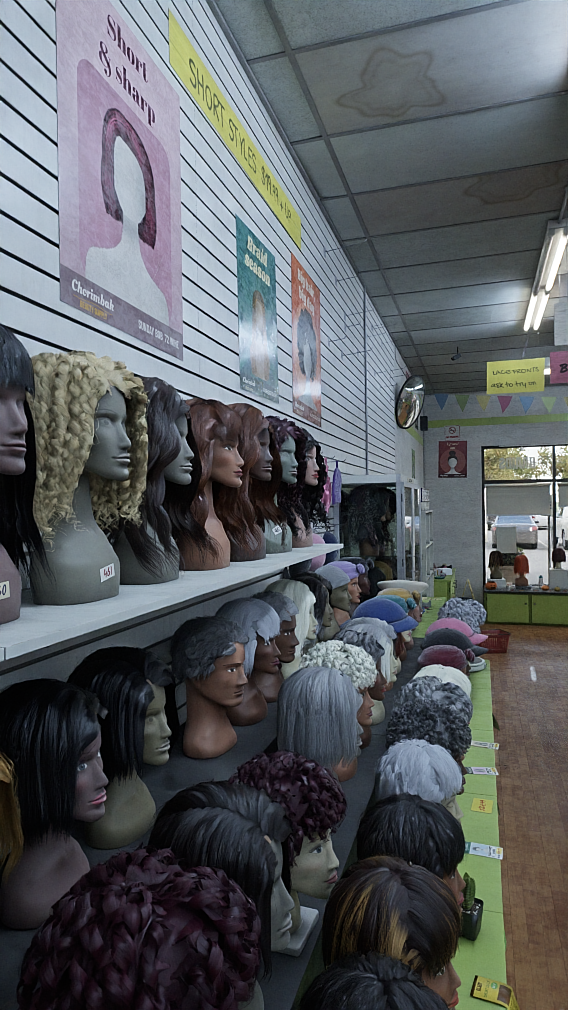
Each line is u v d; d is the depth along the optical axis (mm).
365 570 3651
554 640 8374
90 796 1066
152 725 1289
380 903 1012
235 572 1592
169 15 1962
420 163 3343
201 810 952
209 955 664
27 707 1037
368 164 3348
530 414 10013
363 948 992
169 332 1938
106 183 1618
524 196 3705
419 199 3723
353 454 4750
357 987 809
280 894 958
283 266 3087
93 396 1069
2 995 888
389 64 2579
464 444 10316
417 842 1236
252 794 982
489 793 2043
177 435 1351
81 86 1520
